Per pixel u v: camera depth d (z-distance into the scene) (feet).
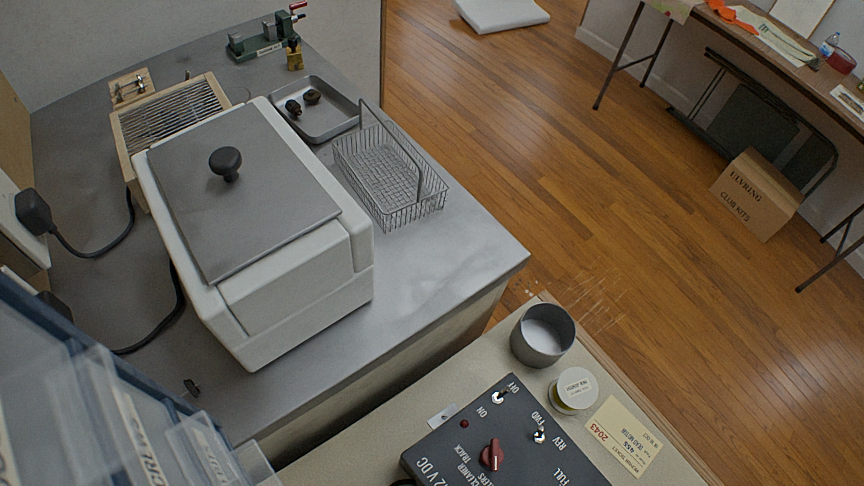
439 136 6.180
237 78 2.035
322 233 1.026
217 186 1.049
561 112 6.787
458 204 1.669
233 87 1.991
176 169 1.073
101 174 1.629
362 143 1.815
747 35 4.264
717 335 4.732
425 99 6.643
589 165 6.139
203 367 1.237
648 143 6.608
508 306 4.765
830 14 4.314
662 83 7.323
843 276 5.470
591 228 5.478
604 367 1.760
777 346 4.689
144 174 1.090
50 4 1.647
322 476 1.441
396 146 1.819
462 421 1.361
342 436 1.531
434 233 1.586
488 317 1.986
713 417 4.147
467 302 1.485
